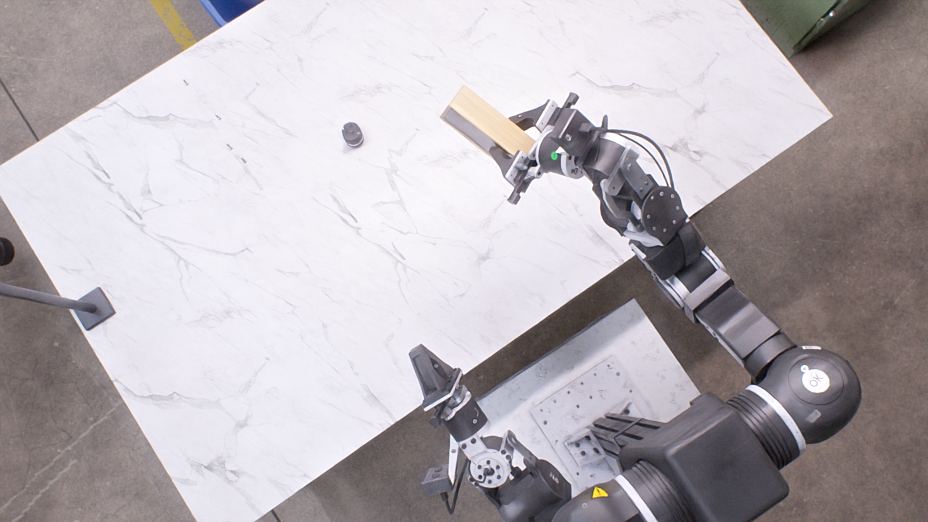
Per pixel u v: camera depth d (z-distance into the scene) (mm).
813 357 874
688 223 957
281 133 1422
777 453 850
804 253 2123
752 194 2153
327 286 1371
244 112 1429
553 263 1377
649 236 960
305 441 1325
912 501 2007
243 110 1430
